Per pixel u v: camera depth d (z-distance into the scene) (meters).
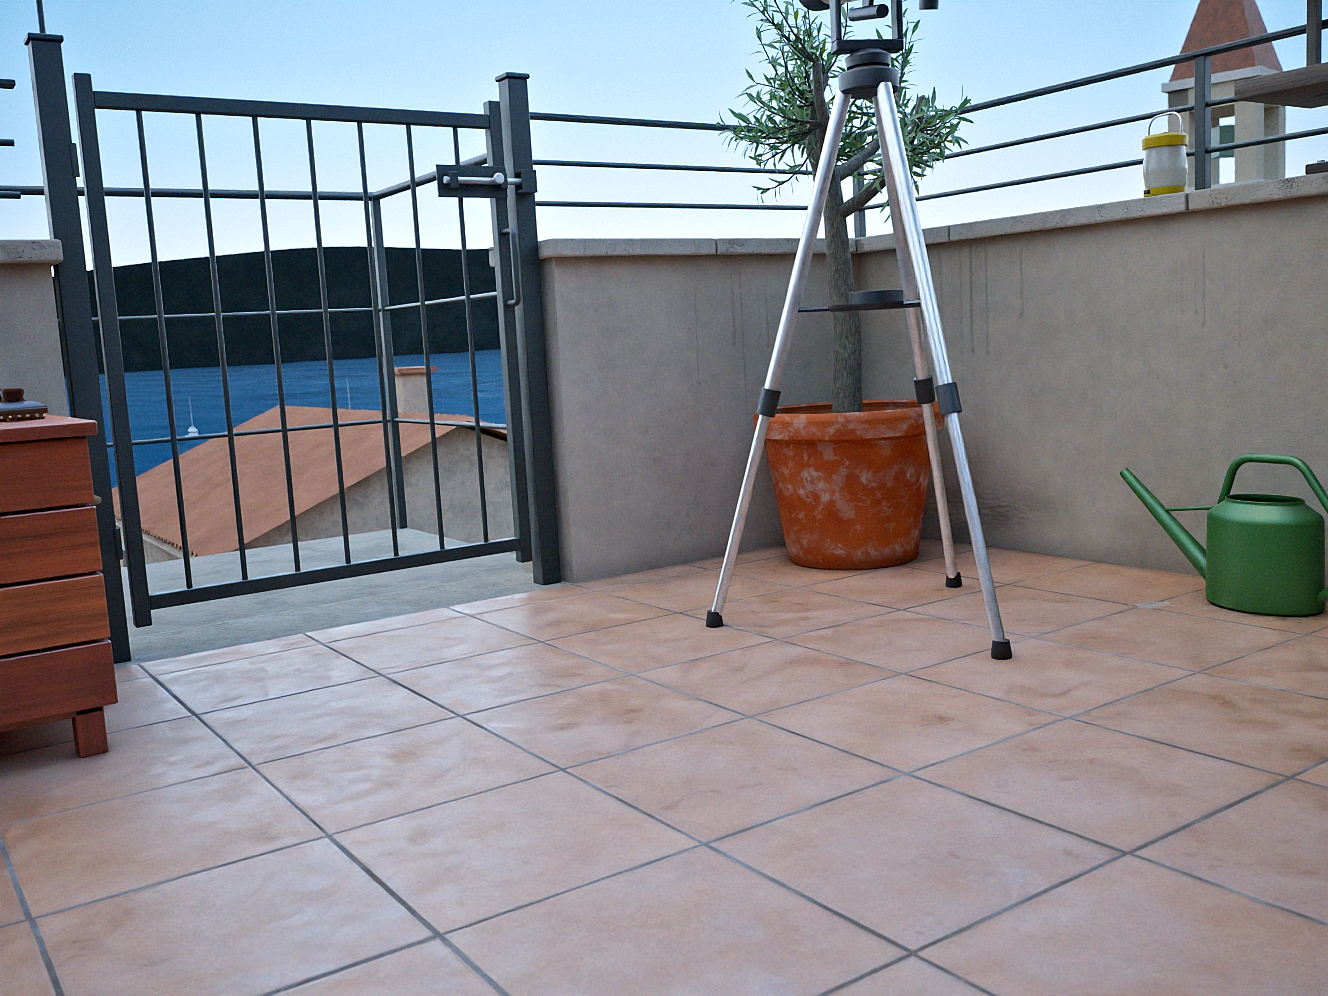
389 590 2.925
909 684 1.922
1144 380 2.635
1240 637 2.085
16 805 1.606
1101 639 2.123
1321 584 2.195
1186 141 2.574
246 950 1.177
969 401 3.047
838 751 1.637
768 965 1.095
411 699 1.994
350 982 1.106
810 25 2.827
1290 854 1.256
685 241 2.949
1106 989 1.025
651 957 1.121
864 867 1.282
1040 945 1.103
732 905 1.214
